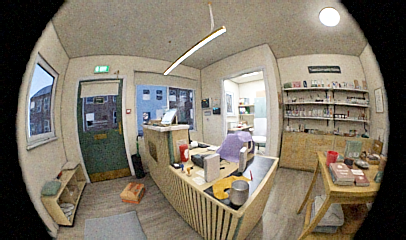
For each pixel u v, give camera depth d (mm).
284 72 1834
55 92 490
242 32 1255
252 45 1591
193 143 1305
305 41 907
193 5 737
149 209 1022
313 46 902
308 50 1101
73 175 713
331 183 220
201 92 2988
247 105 3986
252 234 627
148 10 676
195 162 847
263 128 2813
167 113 1052
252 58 1724
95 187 1099
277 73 1764
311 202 528
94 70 1130
